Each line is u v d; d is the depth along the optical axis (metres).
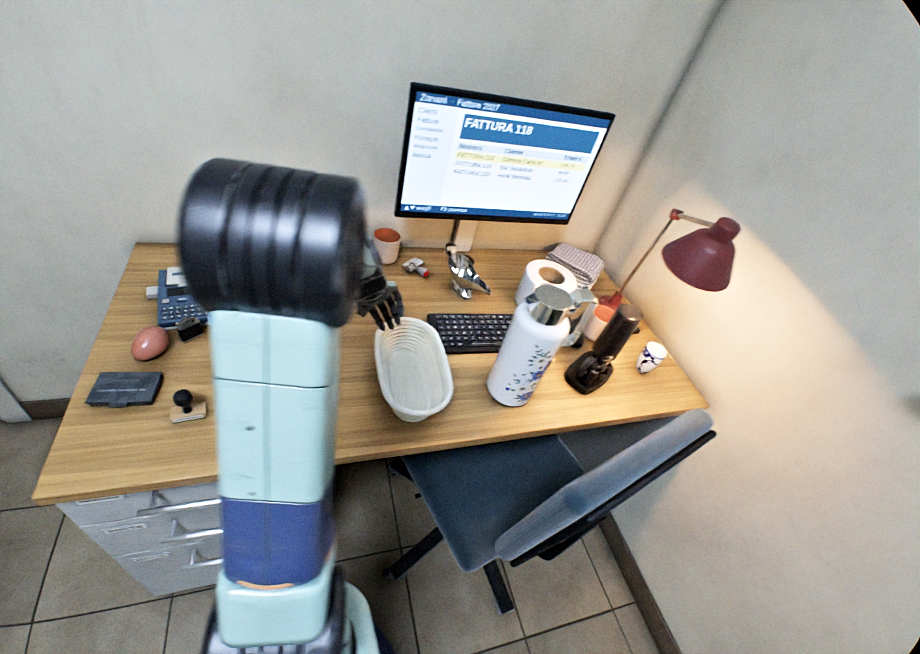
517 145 1.034
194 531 0.906
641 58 1.104
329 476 0.349
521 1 0.942
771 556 0.997
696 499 1.191
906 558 0.756
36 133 0.882
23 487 1.294
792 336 0.935
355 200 0.252
